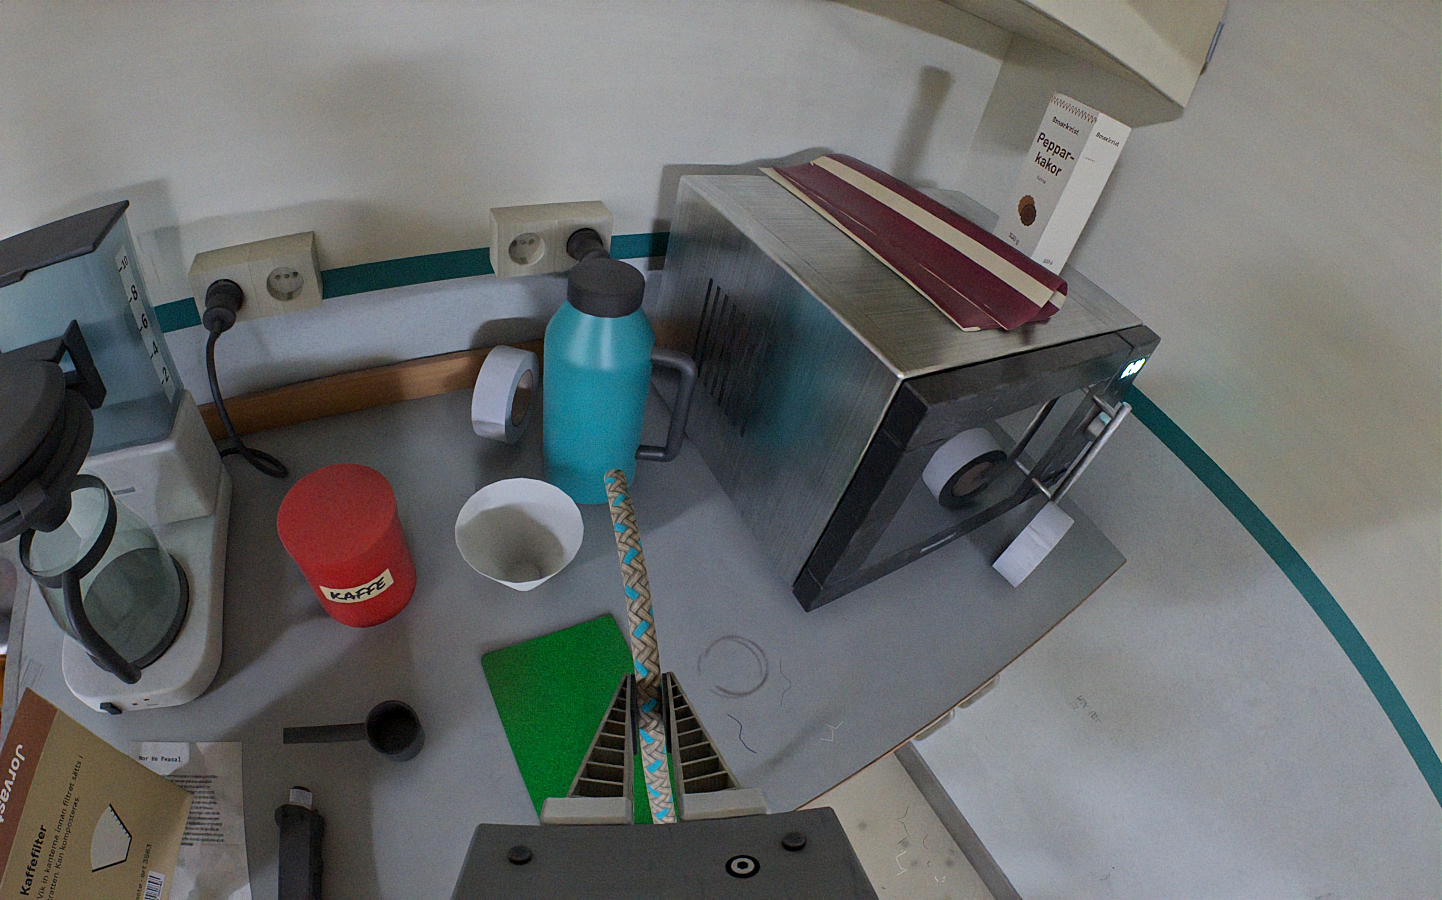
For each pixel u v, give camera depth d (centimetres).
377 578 43.0
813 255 50.7
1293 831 47.9
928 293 49.4
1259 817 54.0
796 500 53.5
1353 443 44.8
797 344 48.8
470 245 60.1
